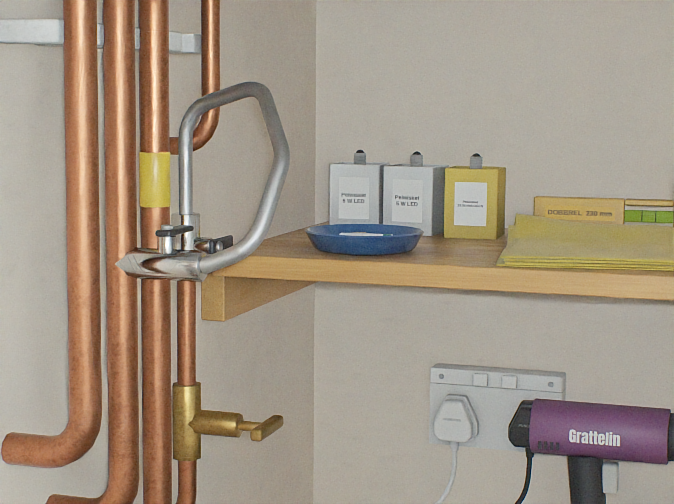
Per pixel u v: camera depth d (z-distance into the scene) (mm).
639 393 1431
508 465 1485
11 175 898
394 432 1521
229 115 1262
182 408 1037
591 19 1402
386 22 1470
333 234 1255
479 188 1316
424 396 1506
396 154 1484
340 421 1540
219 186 1247
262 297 1301
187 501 1050
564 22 1411
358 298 1517
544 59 1422
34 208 929
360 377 1527
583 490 1332
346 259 1153
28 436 900
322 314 1532
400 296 1501
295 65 1434
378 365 1518
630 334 1427
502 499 1491
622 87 1400
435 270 1123
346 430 1539
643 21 1386
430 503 1518
